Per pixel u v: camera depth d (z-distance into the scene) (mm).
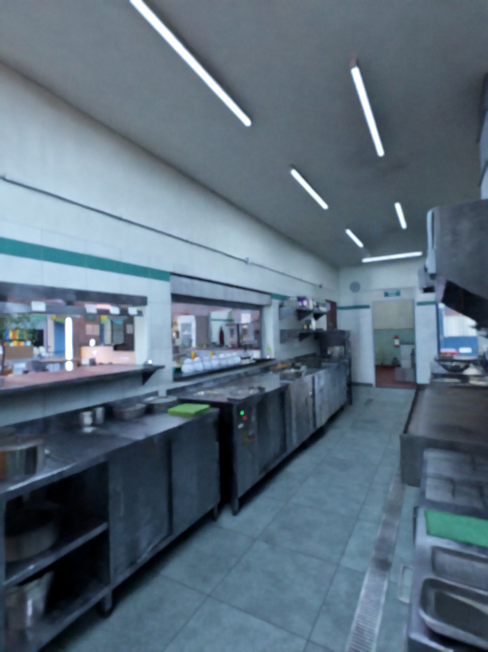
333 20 1722
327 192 3871
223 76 2074
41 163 2104
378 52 1929
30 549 1439
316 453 3891
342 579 1931
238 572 2009
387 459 3660
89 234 2379
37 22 1691
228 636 1592
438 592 717
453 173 3484
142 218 2821
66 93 2185
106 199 2515
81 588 1678
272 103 2332
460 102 2382
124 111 2374
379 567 2019
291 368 4840
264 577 1962
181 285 3232
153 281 2898
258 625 1646
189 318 10110
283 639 1569
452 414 2174
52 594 1646
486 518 1017
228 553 2182
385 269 8014
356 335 8329
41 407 2047
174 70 2017
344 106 2385
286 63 1988
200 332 10249
